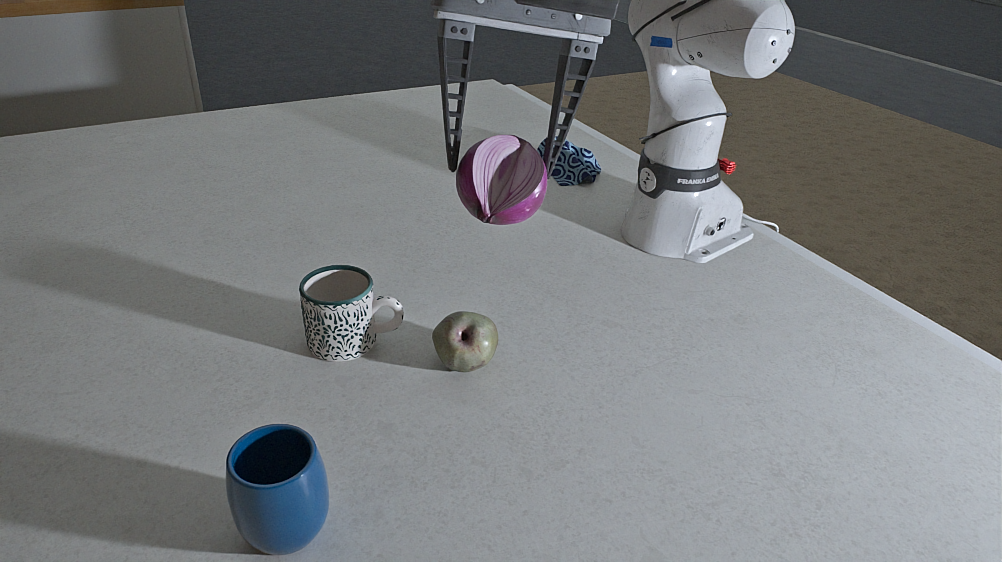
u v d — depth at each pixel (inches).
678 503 24.93
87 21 77.50
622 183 49.77
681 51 35.70
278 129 56.20
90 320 32.76
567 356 32.11
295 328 33.01
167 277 36.35
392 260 38.92
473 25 18.54
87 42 78.54
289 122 57.75
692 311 35.83
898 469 26.77
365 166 50.33
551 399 29.50
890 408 29.89
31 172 47.07
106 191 44.96
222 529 23.06
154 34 81.63
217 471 25.22
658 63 36.98
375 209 44.36
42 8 74.71
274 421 27.59
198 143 52.87
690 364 31.99
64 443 25.96
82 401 27.98
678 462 26.67
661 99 37.32
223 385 29.28
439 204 45.41
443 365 31.14
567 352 32.37
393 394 29.31
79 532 22.61
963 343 34.59
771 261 40.83
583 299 36.35
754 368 31.94
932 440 28.25
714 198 39.99
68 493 23.96
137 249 38.71
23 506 23.36
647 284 37.94
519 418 28.41
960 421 29.32
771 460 26.95
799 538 23.79
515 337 33.20
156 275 36.47
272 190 46.15
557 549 23.04
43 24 75.50
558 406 29.14
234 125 56.61
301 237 40.75
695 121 36.75
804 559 23.05
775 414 29.27
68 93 80.15
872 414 29.50
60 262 37.14
